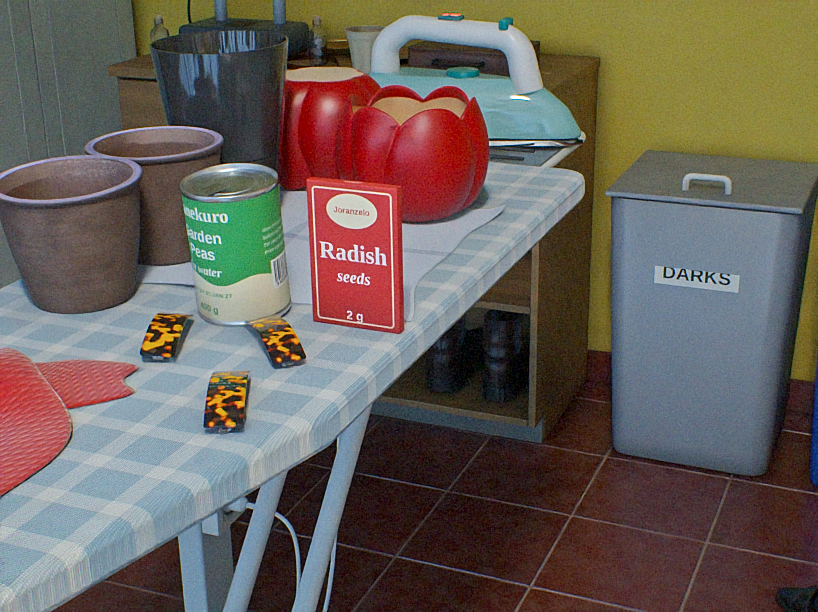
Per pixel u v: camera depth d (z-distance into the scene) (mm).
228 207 926
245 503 1934
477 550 2285
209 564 1976
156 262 1101
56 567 667
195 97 1142
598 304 2904
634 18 2649
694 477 2525
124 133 1140
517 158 1468
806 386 2766
